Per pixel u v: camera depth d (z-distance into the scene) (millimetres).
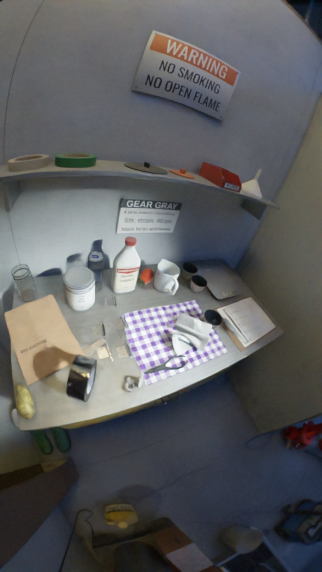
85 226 657
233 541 343
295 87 391
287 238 945
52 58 170
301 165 736
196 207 808
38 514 153
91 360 435
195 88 384
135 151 521
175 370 586
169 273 856
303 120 556
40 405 388
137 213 703
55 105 300
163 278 769
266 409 1152
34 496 209
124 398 482
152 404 1023
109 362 550
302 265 888
